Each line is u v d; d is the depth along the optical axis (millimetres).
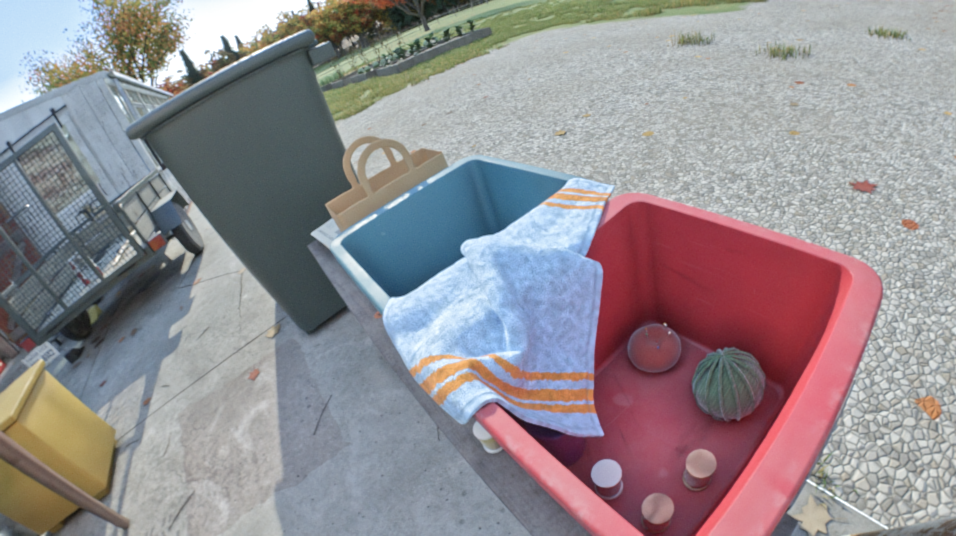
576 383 416
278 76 1108
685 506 343
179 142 1000
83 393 1840
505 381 358
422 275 764
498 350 378
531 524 389
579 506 223
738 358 384
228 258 2671
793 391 331
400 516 841
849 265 279
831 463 575
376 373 1266
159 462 1189
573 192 524
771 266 353
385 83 7664
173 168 1025
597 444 439
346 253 610
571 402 405
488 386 348
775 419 351
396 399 1151
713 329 462
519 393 380
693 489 351
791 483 180
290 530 868
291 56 1106
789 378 382
